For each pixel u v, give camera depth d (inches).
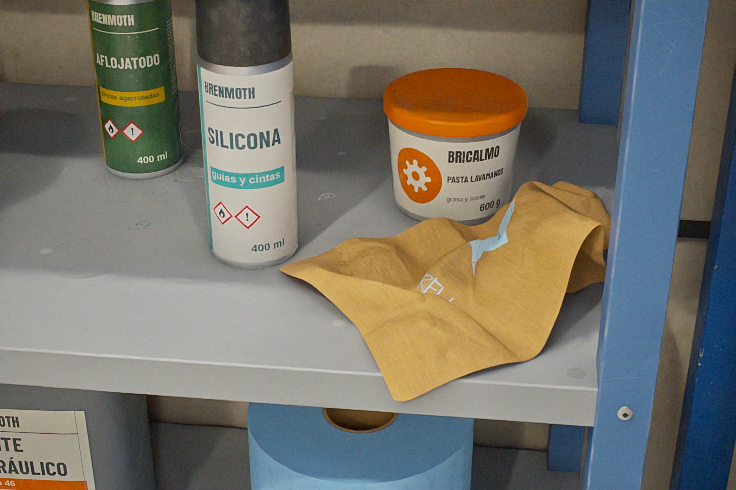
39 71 47.44
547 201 32.17
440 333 31.24
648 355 29.62
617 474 31.48
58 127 43.65
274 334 32.41
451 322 31.52
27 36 46.78
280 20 32.23
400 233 37.09
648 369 29.81
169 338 32.23
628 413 30.40
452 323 31.50
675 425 52.15
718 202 45.41
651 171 27.27
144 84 38.57
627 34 42.29
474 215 37.14
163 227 37.38
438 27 44.77
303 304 33.67
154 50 38.25
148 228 37.32
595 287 34.46
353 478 39.17
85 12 46.04
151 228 37.32
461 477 41.37
